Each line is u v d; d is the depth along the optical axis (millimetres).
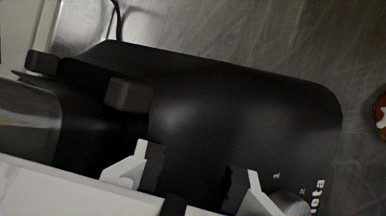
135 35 495
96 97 226
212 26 400
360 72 283
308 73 313
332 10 308
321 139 254
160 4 469
